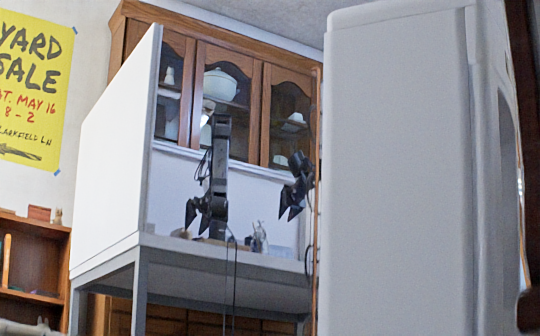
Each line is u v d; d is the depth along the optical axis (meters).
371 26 1.221
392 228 1.123
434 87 1.136
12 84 3.618
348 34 1.241
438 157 1.107
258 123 4.049
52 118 3.717
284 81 4.177
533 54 0.672
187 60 3.850
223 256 2.293
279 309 3.511
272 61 4.171
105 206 2.573
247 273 2.341
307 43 4.709
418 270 1.085
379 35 1.209
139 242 2.146
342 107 1.217
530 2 0.679
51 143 3.691
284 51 4.192
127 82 2.515
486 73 1.099
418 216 1.104
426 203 1.102
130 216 2.236
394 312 1.091
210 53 3.936
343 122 1.210
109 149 2.633
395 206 1.129
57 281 3.563
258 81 4.075
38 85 3.701
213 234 2.380
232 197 3.614
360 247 1.145
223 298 3.236
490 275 1.026
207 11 4.369
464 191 1.073
